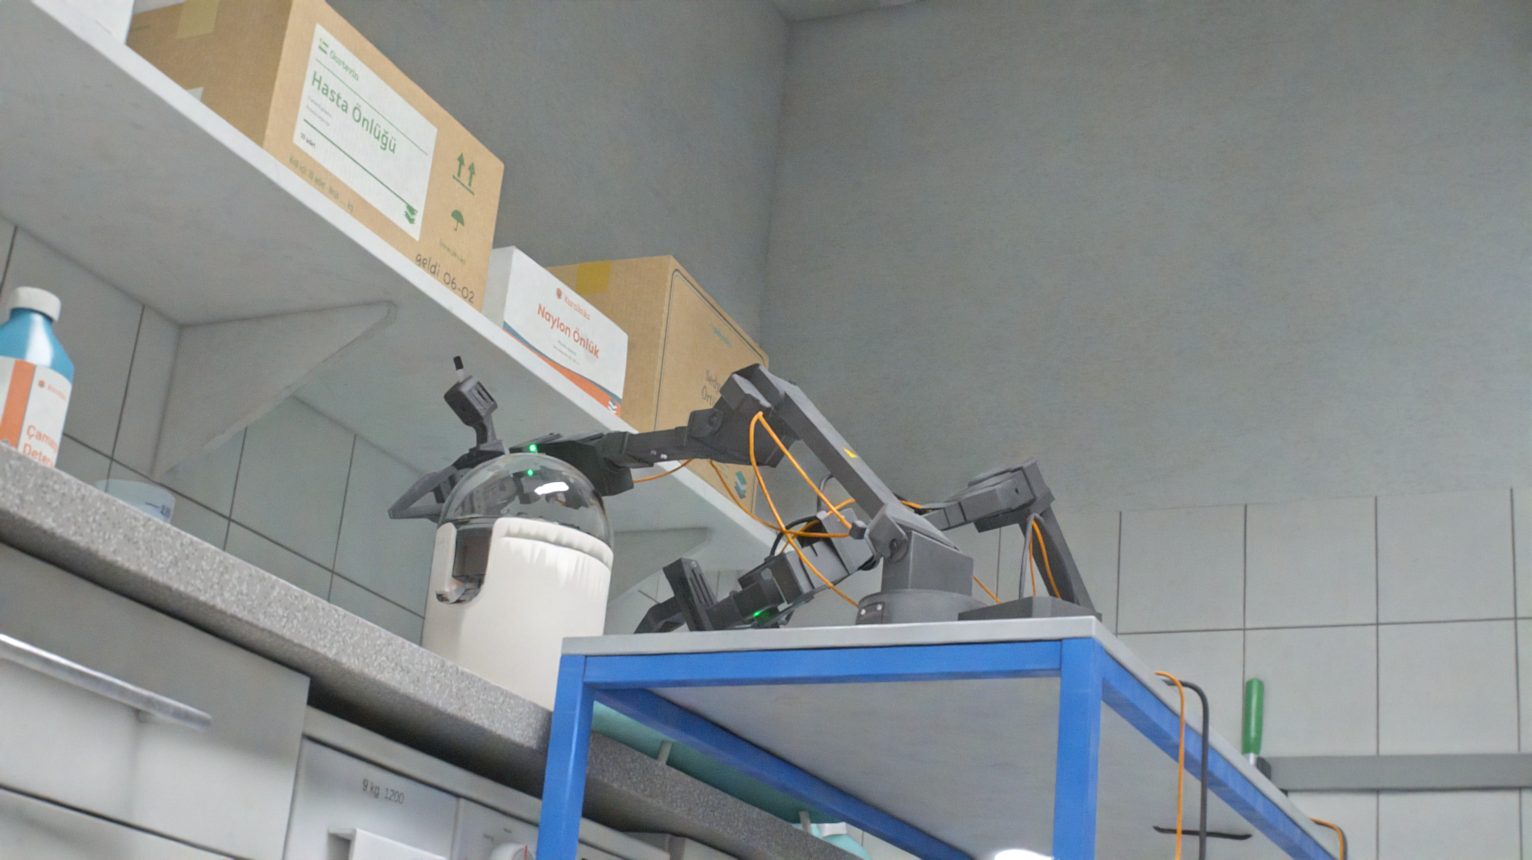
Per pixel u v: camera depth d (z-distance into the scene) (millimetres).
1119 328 3359
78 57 1723
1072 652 1529
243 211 1982
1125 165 3461
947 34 3715
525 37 3003
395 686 1539
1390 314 3165
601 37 3211
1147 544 3201
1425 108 3260
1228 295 3295
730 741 1945
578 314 2450
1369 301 3187
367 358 2317
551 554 1865
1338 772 2938
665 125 3387
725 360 2803
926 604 1792
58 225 2051
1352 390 3148
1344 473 3107
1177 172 3414
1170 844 2306
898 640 1596
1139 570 3192
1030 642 1549
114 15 1820
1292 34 3412
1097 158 3490
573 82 3121
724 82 3602
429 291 2136
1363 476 3093
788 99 3818
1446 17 3300
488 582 1849
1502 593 2935
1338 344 3185
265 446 2397
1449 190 3193
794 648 1637
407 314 2187
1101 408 3322
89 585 1311
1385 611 3001
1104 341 3362
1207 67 3460
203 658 1406
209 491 2302
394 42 2699
